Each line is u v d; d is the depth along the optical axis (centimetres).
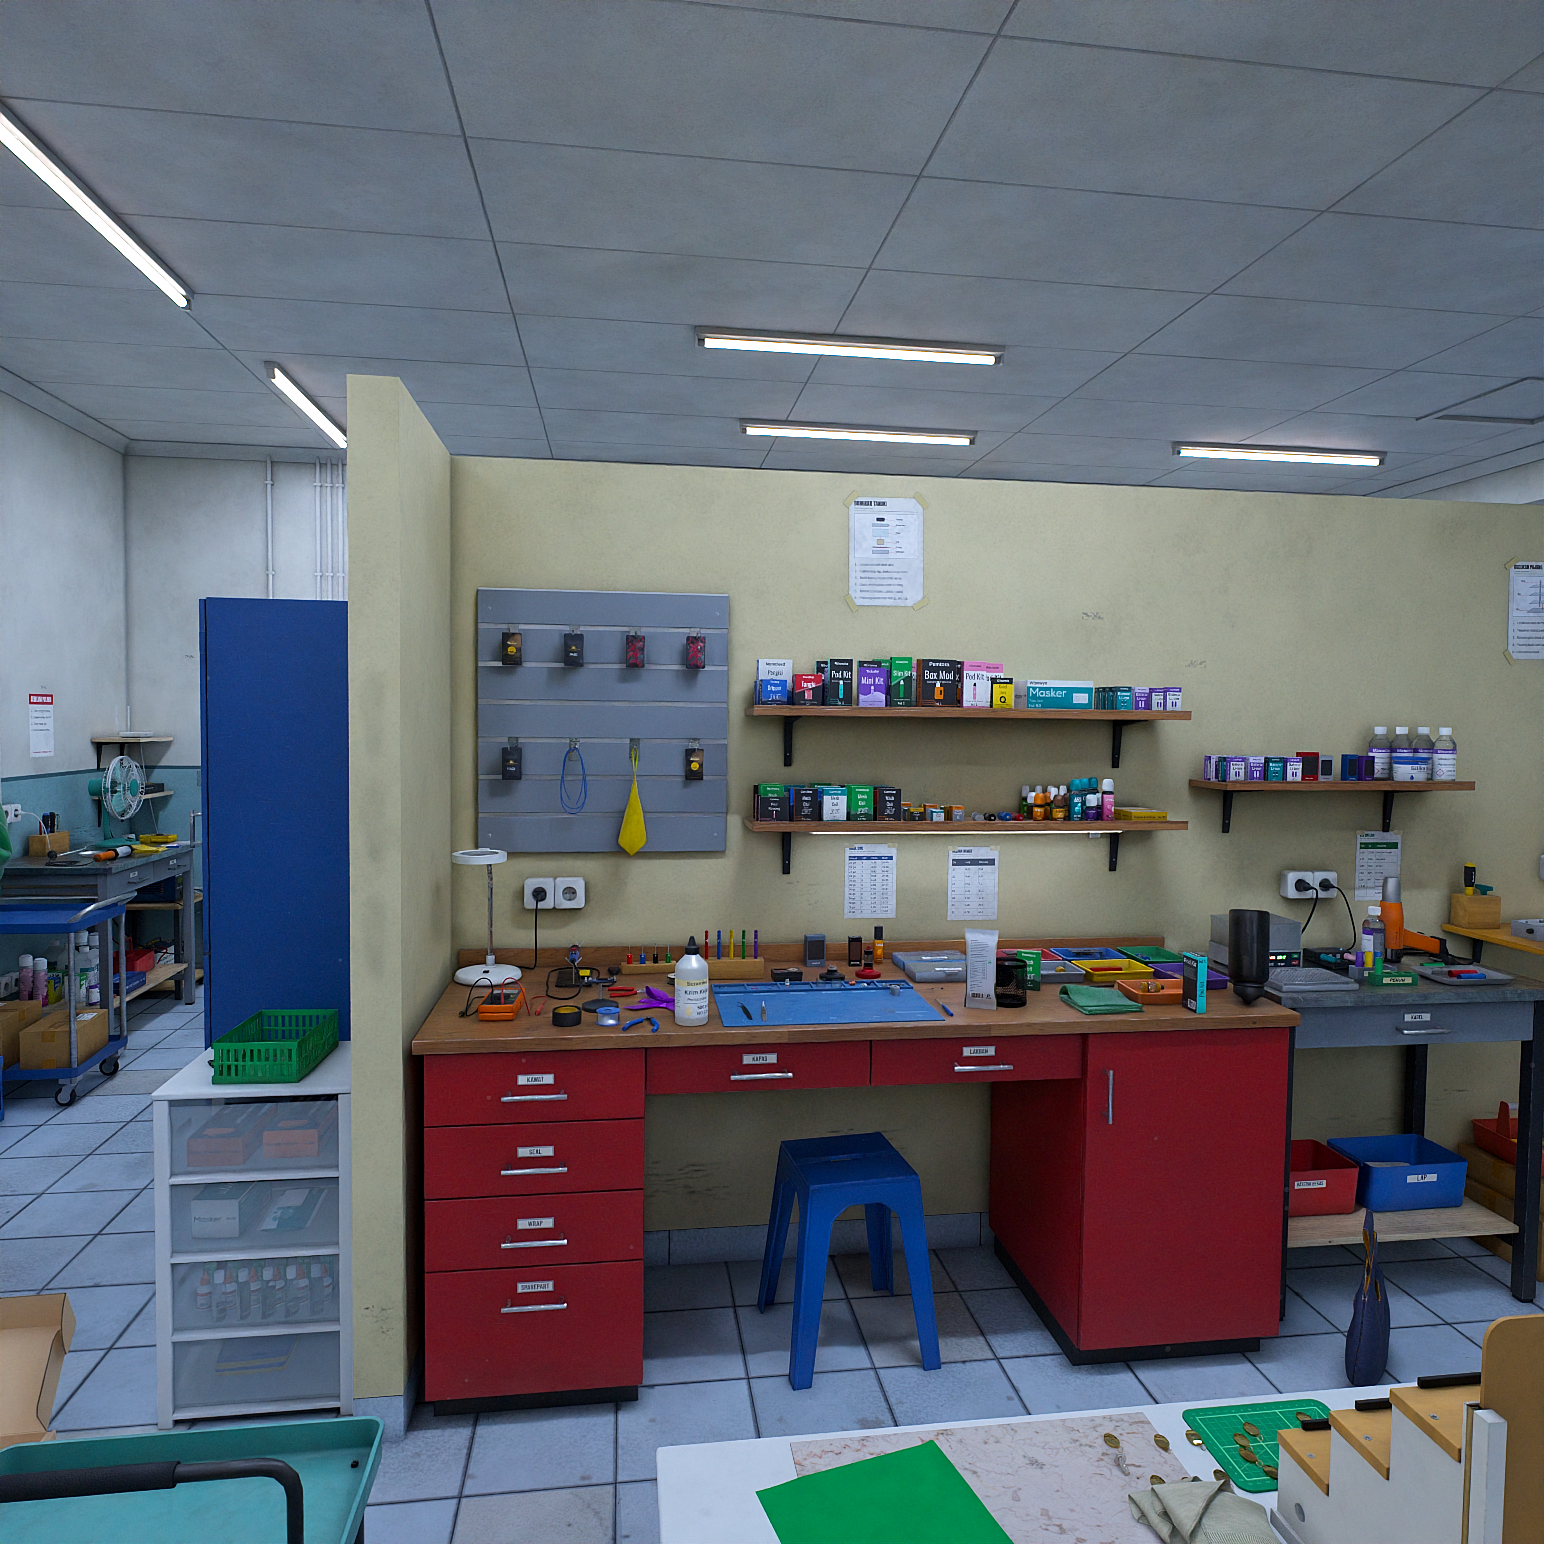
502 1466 214.8
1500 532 320.4
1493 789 324.1
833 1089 298.9
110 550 567.6
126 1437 127.9
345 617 258.9
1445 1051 325.9
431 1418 229.2
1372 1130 323.6
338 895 261.7
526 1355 226.1
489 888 273.5
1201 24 223.5
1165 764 308.6
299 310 388.4
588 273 353.0
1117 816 300.0
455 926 282.1
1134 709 291.2
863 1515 106.6
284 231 324.7
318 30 228.9
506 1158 223.5
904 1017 238.9
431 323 399.8
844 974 274.9
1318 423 519.1
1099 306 376.0
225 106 258.0
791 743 291.4
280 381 454.5
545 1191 225.0
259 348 429.5
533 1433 224.8
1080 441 557.6
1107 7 218.6
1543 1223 289.8
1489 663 321.9
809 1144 267.2
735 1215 296.6
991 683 282.7
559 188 296.3
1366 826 318.6
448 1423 227.7
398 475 213.0
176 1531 118.6
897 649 295.7
